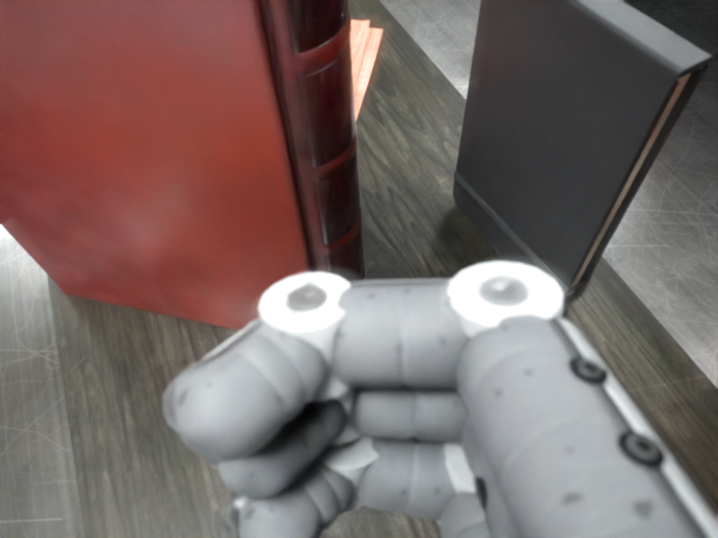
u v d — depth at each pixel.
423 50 0.400
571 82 0.196
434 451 0.081
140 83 0.154
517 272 0.065
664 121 0.182
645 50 0.165
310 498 0.076
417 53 0.397
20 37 0.151
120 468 0.246
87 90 0.161
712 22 0.398
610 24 0.172
